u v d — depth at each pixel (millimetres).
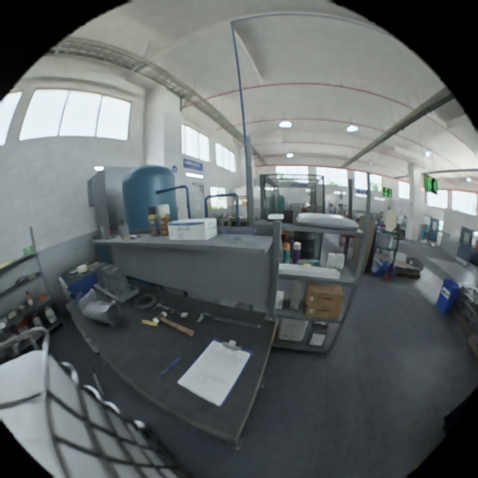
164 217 896
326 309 1228
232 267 947
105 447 162
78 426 145
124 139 2699
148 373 568
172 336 816
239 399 473
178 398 469
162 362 640
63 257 1997
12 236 862
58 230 1831
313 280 1162
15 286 891
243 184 10335
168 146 3276
